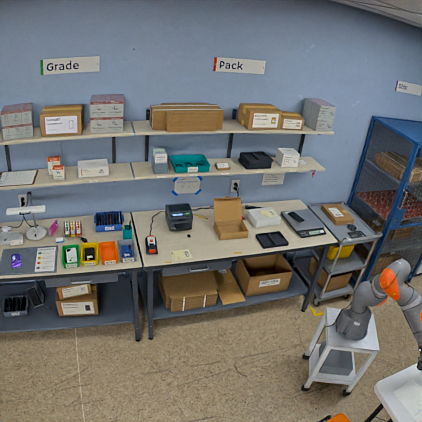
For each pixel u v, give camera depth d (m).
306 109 2.932
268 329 3.269
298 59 2.759
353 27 2.711
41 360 2.682
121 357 2.848
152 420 2.389
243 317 3.376
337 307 3.563
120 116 2.376
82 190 2.851
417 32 2.882
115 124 2.397
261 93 2.843
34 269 2.343
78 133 2.330
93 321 2.858
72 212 2.928
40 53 2.185
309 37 2.674
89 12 2.139
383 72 3.036
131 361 2.828
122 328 3.115
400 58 2.998
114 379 2.655
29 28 2.064
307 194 3.561
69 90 2.397
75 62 2.298
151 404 2.507
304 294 3.406
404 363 2.938
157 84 2.572
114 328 3.102
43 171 2.583
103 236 2.752
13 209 2.273
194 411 2.495
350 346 2.339
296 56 2.740
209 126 2.565
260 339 3.161
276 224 3.110
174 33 2.395
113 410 2.415
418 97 3.312
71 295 2.789
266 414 2.509
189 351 2.986
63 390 2.485
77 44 2.237
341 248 3.343
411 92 3.245
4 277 2.234
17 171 2.544
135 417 2.392
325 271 3.502
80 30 2.190
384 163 3.181
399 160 3.274
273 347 3.091
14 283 3.125
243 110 2.721
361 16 2.669
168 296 3.004
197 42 2.478
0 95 2.242
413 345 3.126
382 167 3.270
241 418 2.470
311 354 2.798
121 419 2.360
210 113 2.515
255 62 2.678
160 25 2.335
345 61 2.876
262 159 2.909
